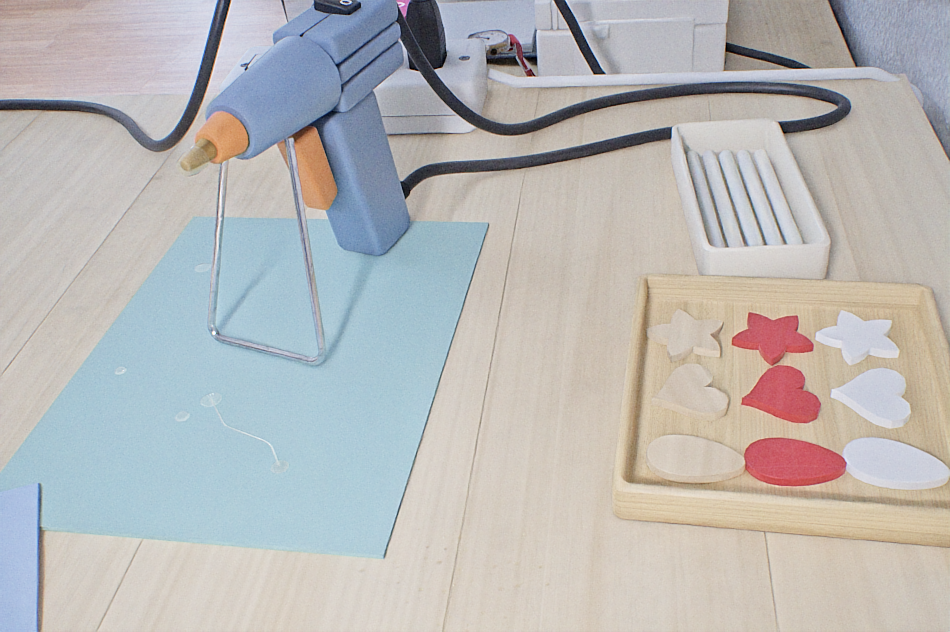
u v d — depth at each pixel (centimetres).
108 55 285.1
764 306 43.4
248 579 34.3
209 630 32.8
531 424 39.3
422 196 54.3
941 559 32.6
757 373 40.0
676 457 36.1
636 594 32.5
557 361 42.2
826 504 32.8
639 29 72.2
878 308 42.5
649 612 31.9
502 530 35.1
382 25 44.3
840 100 57.9
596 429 38.8
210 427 40.4
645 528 34.7
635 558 33.7
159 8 313.9
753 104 59.8
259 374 42.9
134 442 40.1
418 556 34.5
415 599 33.1
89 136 63.9
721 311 43.4
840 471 35.0
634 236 49.4
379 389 41.4
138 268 50.8
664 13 71.8
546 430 39.0
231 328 45.7
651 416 38.5
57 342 46.3
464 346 43.6
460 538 35.0
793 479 34.9
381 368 42.5
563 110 59.7
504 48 70.6
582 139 58.0
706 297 43.9
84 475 38.8
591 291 46.0
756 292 43.2
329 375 42.4
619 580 33.0
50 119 66.5
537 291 46.4
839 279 45.2
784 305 43.3
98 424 41.1
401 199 49.6
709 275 43.5
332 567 34.4
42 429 41.2
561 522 35.2
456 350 43.4
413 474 37.6
